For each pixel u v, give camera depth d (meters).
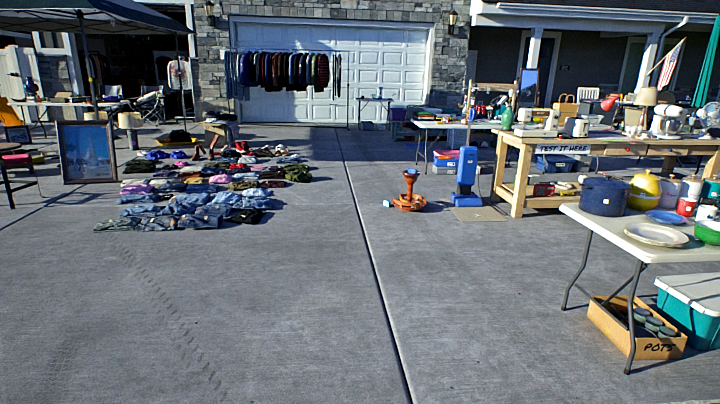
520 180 4.337
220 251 3.516
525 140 4.149
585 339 2.488
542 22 10.191
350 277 3.145
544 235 4.032
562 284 3.120
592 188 2.375
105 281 2.994
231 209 4.406
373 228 4.095
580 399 2.032
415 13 10.220
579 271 2.596
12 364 2.159
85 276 3.054
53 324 2.494
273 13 9.896
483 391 2.069
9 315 2.567
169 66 10.071
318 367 2.205
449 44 10.549
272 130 9.778
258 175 5.753
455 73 10.788
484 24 10.067
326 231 3.993
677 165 7.238
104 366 2.167
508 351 2.367
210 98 10.352
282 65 9.509
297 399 1.991
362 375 2.156
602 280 3.194
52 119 10.193
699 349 2.399
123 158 6.687
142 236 3.770
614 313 2.729
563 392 2.074
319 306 2.759
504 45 12.401
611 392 2.080
